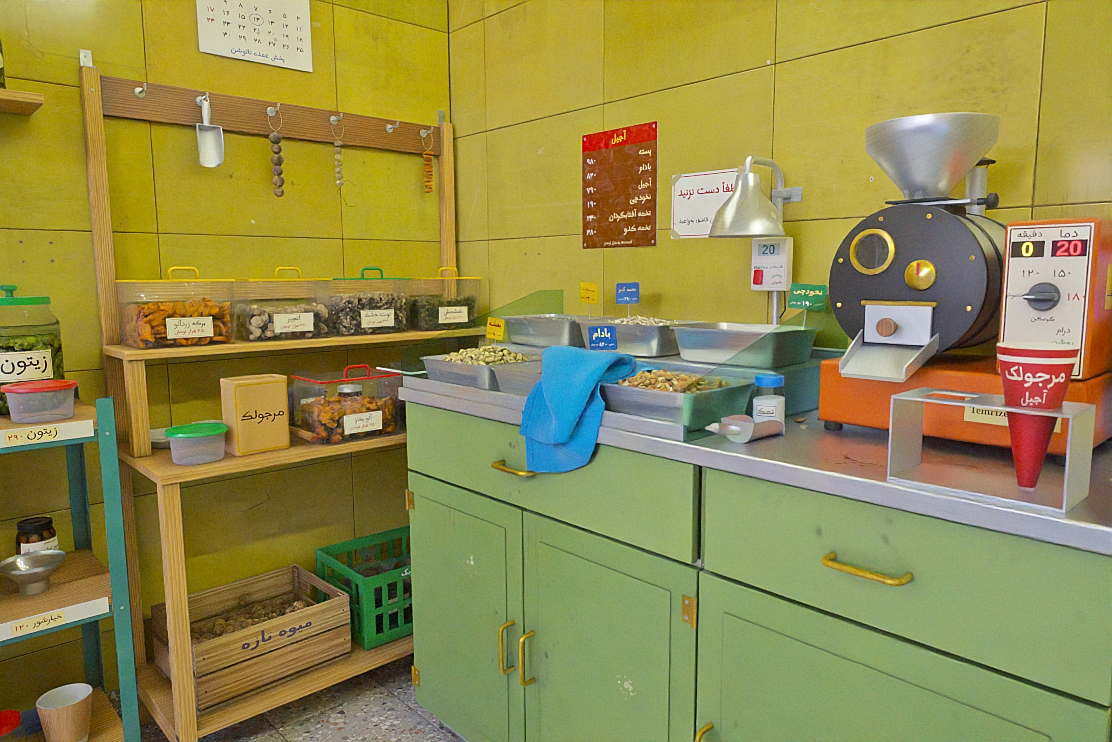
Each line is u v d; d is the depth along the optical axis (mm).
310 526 2236
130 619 1582
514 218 2254
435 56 2385
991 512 852
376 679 2145
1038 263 1009
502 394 1501
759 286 1589
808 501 1036
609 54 1923
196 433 1602
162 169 1882
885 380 1086
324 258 2193
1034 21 1243
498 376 1563
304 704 2023
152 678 1859
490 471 1567
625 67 1889
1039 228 1004
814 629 1047
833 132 1510
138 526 1916
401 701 2034
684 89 1764
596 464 1334
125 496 1853
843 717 1023
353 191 2236
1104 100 1184
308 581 2078
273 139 2008
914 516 931
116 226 1824
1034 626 844
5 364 1536
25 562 1605
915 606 940
